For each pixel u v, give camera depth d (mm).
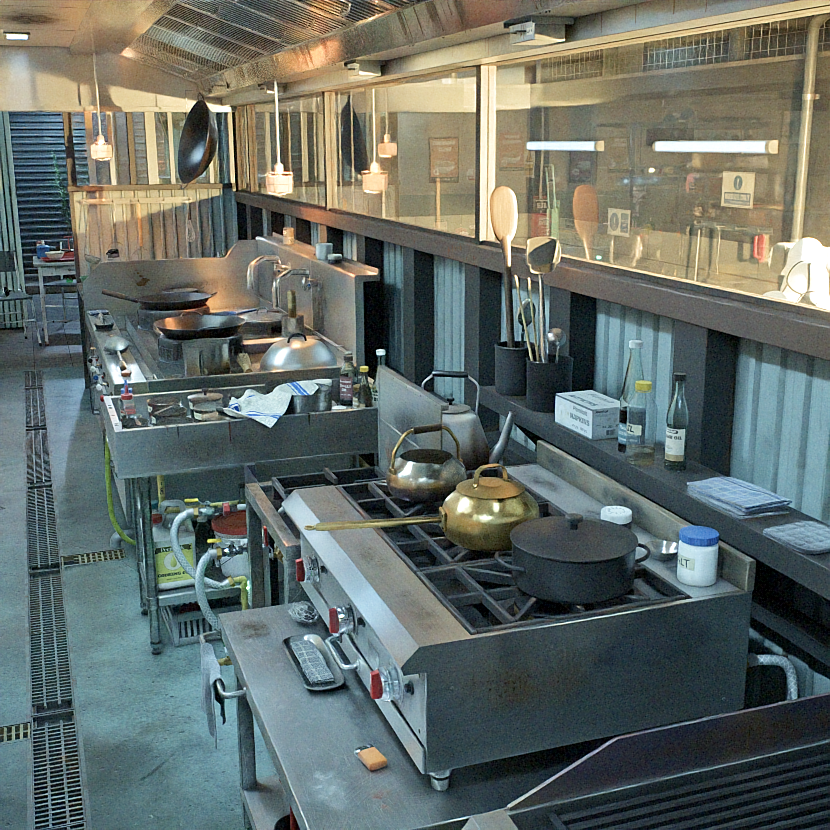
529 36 2847
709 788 1542
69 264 9702
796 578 2047
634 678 2024
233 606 4000
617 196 7648
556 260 3185
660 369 2950
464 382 4083
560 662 1958
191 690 3640
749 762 1583
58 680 3719
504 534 2226
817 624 2408
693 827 1455
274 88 5626
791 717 1598
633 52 9420
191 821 2938
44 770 3197
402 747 2114
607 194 7777
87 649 3939
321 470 4978
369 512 2731
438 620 1951
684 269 6944
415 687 1925
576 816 1473
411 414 3080
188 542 3885
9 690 3647
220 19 4814
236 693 2375
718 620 2060
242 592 3726
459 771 2032
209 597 3914
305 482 3223
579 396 2974
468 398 4059
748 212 6277
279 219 7078
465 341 4036
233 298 6836
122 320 6633
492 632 1904
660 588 2123
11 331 10599
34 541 5023
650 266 7322
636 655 2010
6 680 3715
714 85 6475
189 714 3487
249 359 5047
